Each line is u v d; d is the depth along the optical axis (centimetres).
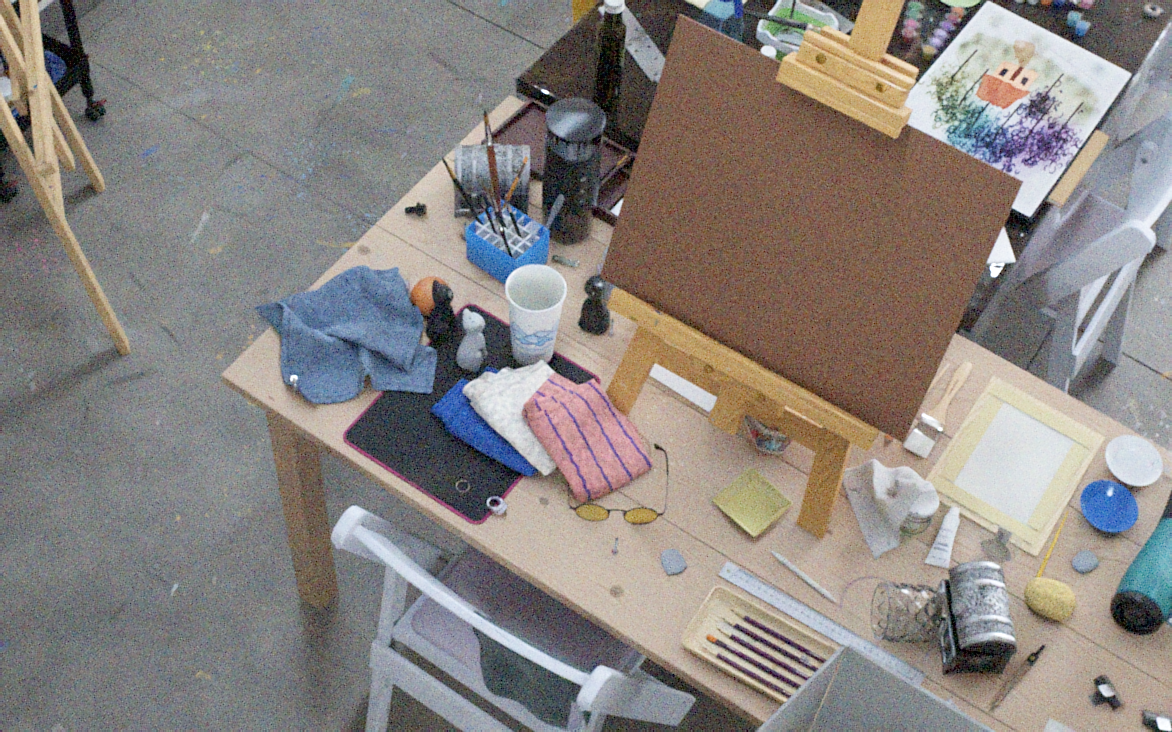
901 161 198.6
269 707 292.5
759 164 209.5
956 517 232.8
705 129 211.5
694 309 224.5
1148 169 304.8
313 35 398.1
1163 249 366.3
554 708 226.2
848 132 200.8
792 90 202.4
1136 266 316.8
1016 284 293.9
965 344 254.6
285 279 351.8
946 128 277.2
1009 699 218.1
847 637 223.0
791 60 197.9
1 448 323.4
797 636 222.2
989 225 195.9
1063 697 218.5
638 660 253.8
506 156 260.5
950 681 219.6
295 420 241.8
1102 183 317.2
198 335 342.0
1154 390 341.9
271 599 305.7
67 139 374.9
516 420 234.9
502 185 260.6
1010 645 212.9
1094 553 232.4
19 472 320.2
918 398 211.5
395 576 246.1
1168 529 227.6
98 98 383.2
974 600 215.4
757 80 204.4
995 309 299.1
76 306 345.6
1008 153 274.2
